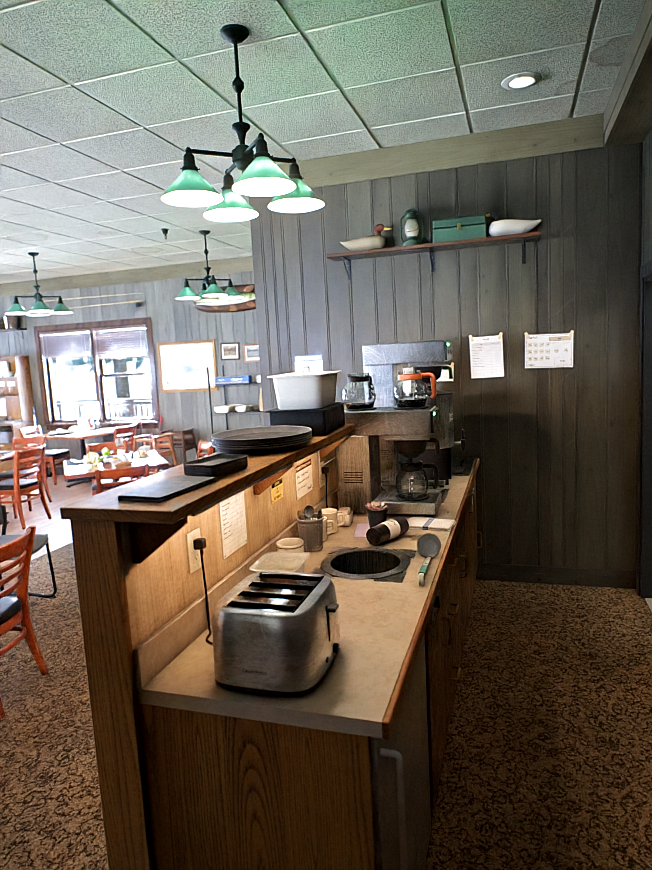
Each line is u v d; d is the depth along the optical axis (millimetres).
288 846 1359
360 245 4093
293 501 2435
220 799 1398
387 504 2797
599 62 3023
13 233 6058
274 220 4413
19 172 4219
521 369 4041
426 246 3903
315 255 4356
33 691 3127
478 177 3958
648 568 3824
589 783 2266
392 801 1432
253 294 8035
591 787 2245
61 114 3300
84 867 2006
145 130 3587
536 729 2600
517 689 2910
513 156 3872
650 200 3462
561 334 3936
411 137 3941
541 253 3907
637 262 3752
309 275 4390
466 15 2532
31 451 6391
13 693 3118
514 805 2177
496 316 4043
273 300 4500
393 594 1900
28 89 2985
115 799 1468
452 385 4192
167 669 1508
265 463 1817
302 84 3091
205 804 1413
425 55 2855
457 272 4080
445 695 2396
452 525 2592
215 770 1391
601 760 2386
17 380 9215
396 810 1476
